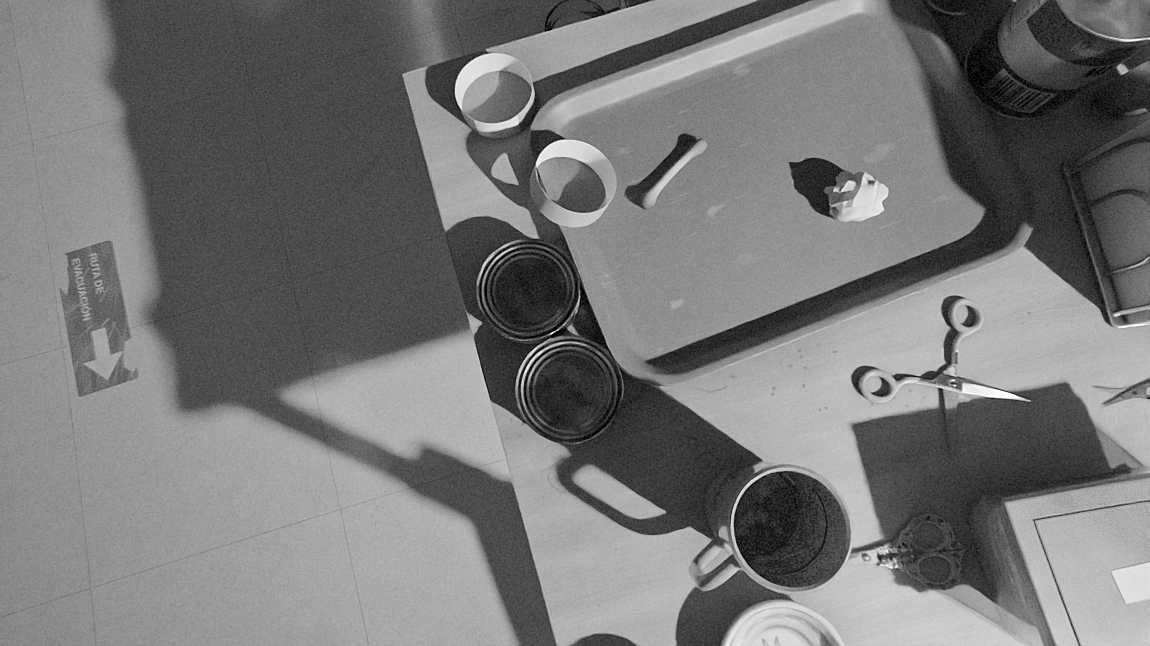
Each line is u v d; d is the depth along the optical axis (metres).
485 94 0.533
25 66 1.410
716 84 0.523
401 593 1.150
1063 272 0.483
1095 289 0.479
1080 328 0.473
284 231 1.308
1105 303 0.474
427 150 0.525
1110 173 0.466
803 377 0.474
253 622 1.150
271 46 1.400
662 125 0.517
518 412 0.476
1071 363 0.468
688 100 0.521
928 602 0.438
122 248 1.313
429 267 1.279
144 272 1.300
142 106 1.380
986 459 0.456
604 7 1.389
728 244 0.494
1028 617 0.417
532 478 0.466
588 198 0.506
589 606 0.446
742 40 0.515
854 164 0.504
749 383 0.474
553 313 0.461
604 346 0.484
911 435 0.462
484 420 1.210
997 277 0.484
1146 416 0.459
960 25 0.529
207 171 1.343
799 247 0.491
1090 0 0.418
